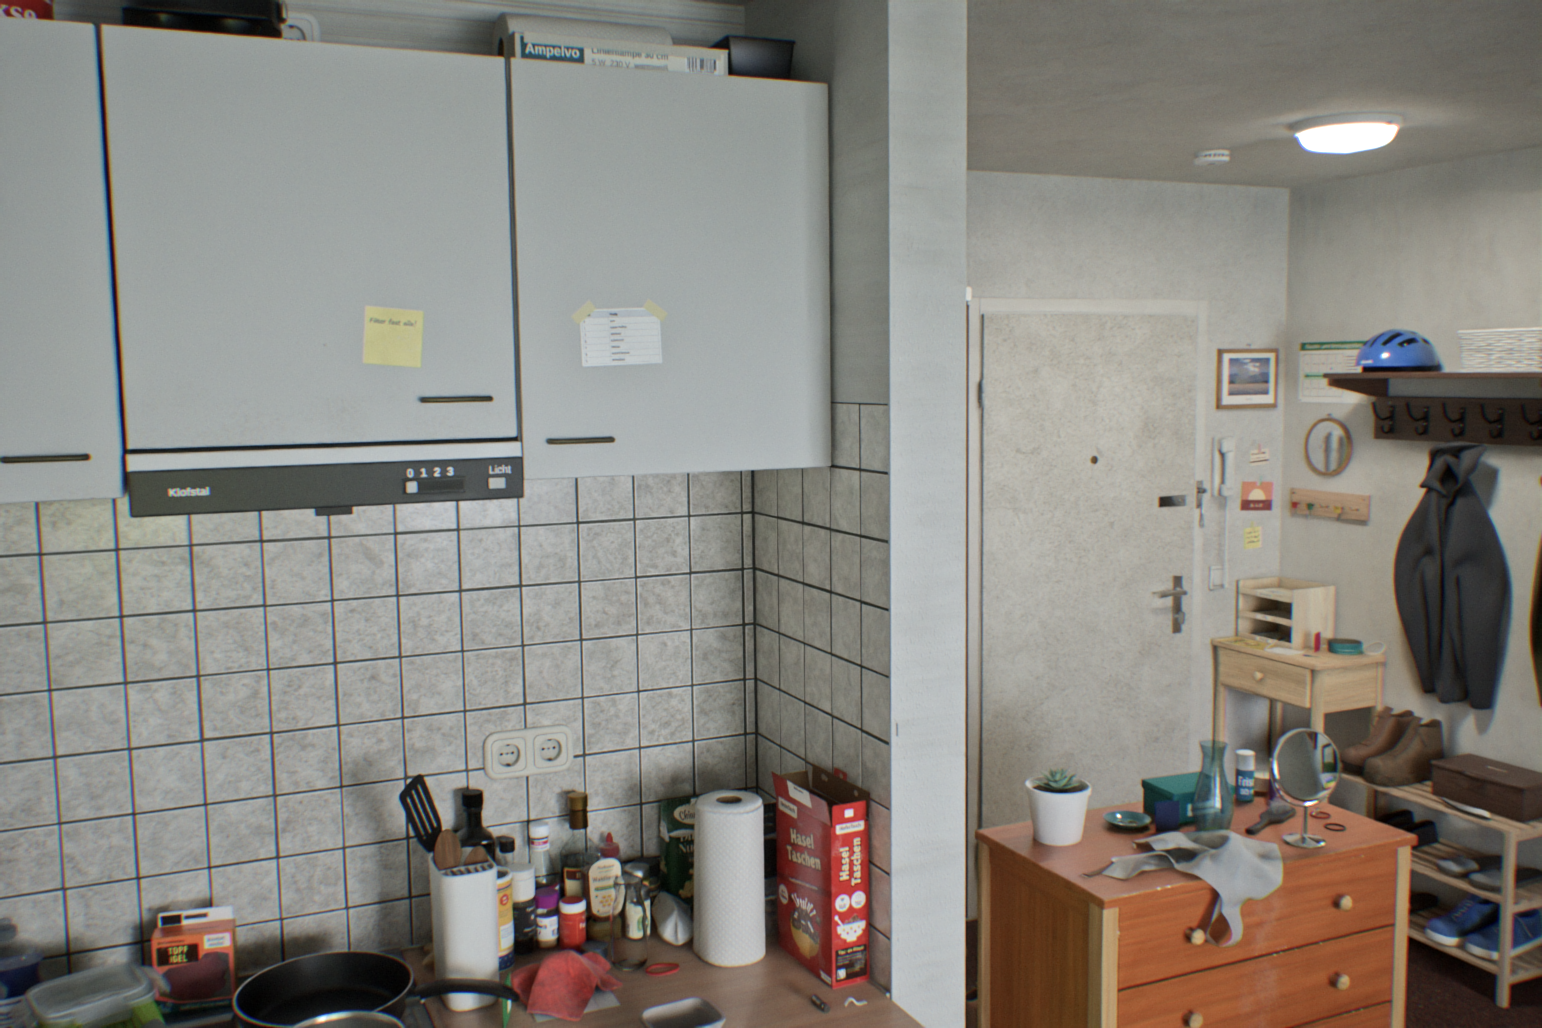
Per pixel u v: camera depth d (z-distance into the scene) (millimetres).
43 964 2023
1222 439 4794
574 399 1945
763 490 2381
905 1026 1951
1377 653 4549
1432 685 4362
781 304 2063
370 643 2175
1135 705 4737
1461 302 4235
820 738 2227
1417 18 2484
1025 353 4420
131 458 1701
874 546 2023
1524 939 4019
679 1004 1914
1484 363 3910
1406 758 4263
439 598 2213
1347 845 2933
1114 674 4687
